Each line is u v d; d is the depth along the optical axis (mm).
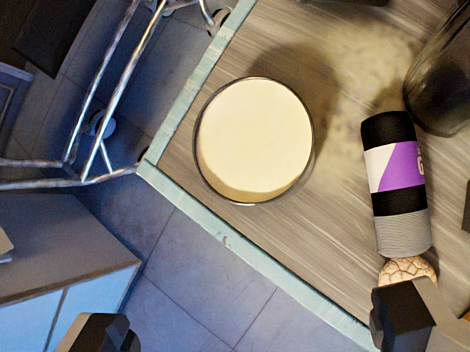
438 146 237
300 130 221
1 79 1190
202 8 800
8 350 536
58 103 1270
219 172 240
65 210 954
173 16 1090
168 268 1048
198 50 1047
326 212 268
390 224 212
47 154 1277
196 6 1061
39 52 1349
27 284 561
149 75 1108
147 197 1085
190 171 311
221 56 306
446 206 233
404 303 55
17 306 514
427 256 237
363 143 236
